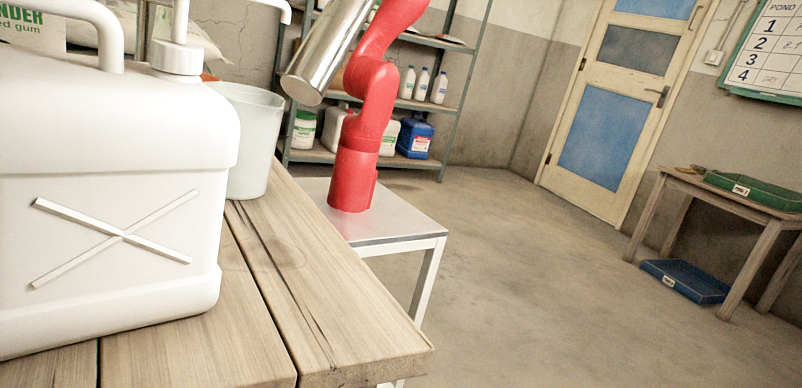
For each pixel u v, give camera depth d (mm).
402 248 1058
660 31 3421
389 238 1018
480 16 3778
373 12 3050
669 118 3345
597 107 3838
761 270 2889
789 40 2815
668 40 3380
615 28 3720
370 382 486
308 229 700
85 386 371
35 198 344
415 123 3511
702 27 3175
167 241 420
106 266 395
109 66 395
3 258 348
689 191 2768
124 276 408
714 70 3115
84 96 342
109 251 391
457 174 4030
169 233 418
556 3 4084
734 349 2337
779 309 2825
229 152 420
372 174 1085
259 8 2994
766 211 2439
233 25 2963
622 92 3650
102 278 396
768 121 2876
